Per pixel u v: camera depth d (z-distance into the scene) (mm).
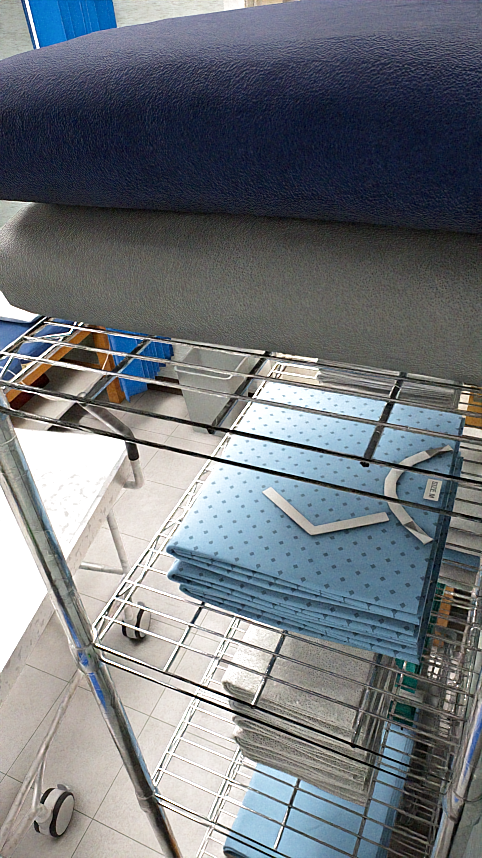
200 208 368
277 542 602
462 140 275
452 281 328
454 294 326
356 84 290
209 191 345
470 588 1027
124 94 336
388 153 290
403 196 302
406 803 1482
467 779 466
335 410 761
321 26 363
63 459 1823
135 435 3022
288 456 700
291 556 587
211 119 319
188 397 2860
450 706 1779
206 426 371
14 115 364
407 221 321
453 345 333
